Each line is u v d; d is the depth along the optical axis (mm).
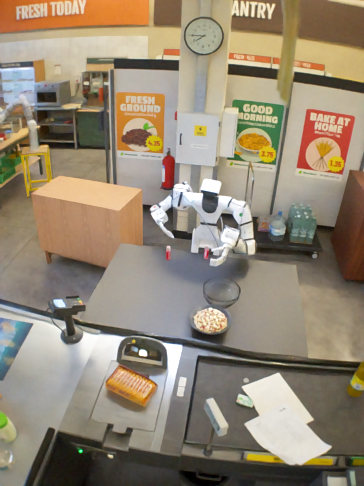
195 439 1361
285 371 1671
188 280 2409
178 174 3856
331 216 4400
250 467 1274
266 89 3721
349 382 1603
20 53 6557
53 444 1318
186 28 2965
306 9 5405
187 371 1663
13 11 6049
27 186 4980
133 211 3370
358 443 1320
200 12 2899
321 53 5805
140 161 4415
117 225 3157
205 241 2738
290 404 1505
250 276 2472
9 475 1157
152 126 4151
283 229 3944
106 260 3417
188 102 3428
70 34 6256
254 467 1270
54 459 1364
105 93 4176
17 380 1551
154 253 2658
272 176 4255
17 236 4179
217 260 2166
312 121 3820
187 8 2935
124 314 2109
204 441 1354
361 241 3376
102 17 5991
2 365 1611
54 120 6865
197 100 3357
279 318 2128
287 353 1894
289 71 577
